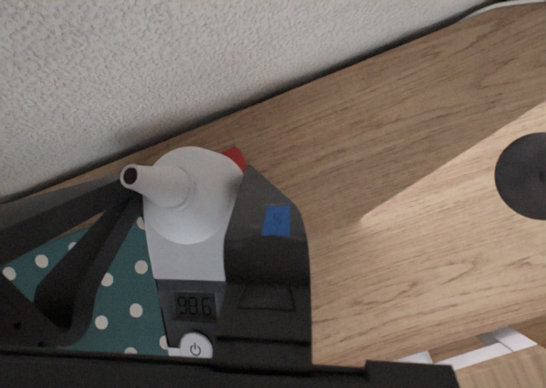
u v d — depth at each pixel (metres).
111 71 0.292
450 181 0.422
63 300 0.107
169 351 0.138
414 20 0.414
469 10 0.445
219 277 0.129
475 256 0.415
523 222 0.410
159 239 0.135
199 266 0.131
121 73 0.300
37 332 0.093
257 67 0.386
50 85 0.281
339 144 0.442
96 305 0.475
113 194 0.121
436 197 0.424
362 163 0.437
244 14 0.280
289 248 0.067
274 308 0.064
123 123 0.405
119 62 0.283
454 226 0.420
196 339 0.134
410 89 0.433
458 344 1.152
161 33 0.266
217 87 0.400
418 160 0.428
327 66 0.460
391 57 0.438
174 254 0.134
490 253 0.413
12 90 0.269
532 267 0.406
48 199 0.102
